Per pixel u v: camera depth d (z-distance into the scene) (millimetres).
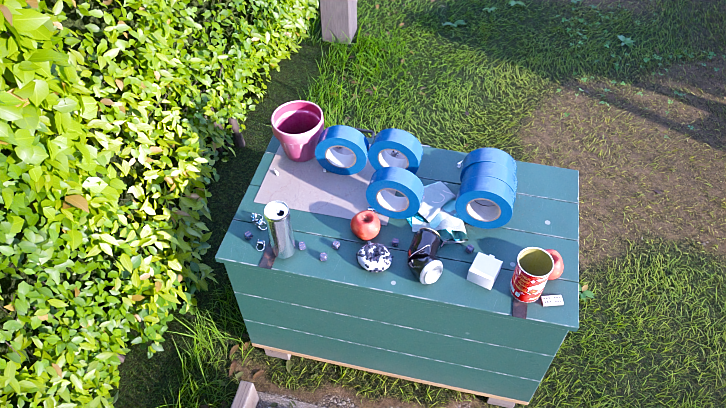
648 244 2110
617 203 2237
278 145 1669
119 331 1595
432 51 2883
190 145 1768
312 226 1479
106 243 1421
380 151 1513
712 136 2468
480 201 1478
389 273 1384
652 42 2913
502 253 1415
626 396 1748
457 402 1749
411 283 1365
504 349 1452
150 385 1799
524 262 1324
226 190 2316
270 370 1826
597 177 2326
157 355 1864
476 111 2560
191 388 1668
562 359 1831
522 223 1473
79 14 1397
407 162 1512
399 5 3157
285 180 1580
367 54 2765
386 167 1424
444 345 1509
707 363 1808
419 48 2900
